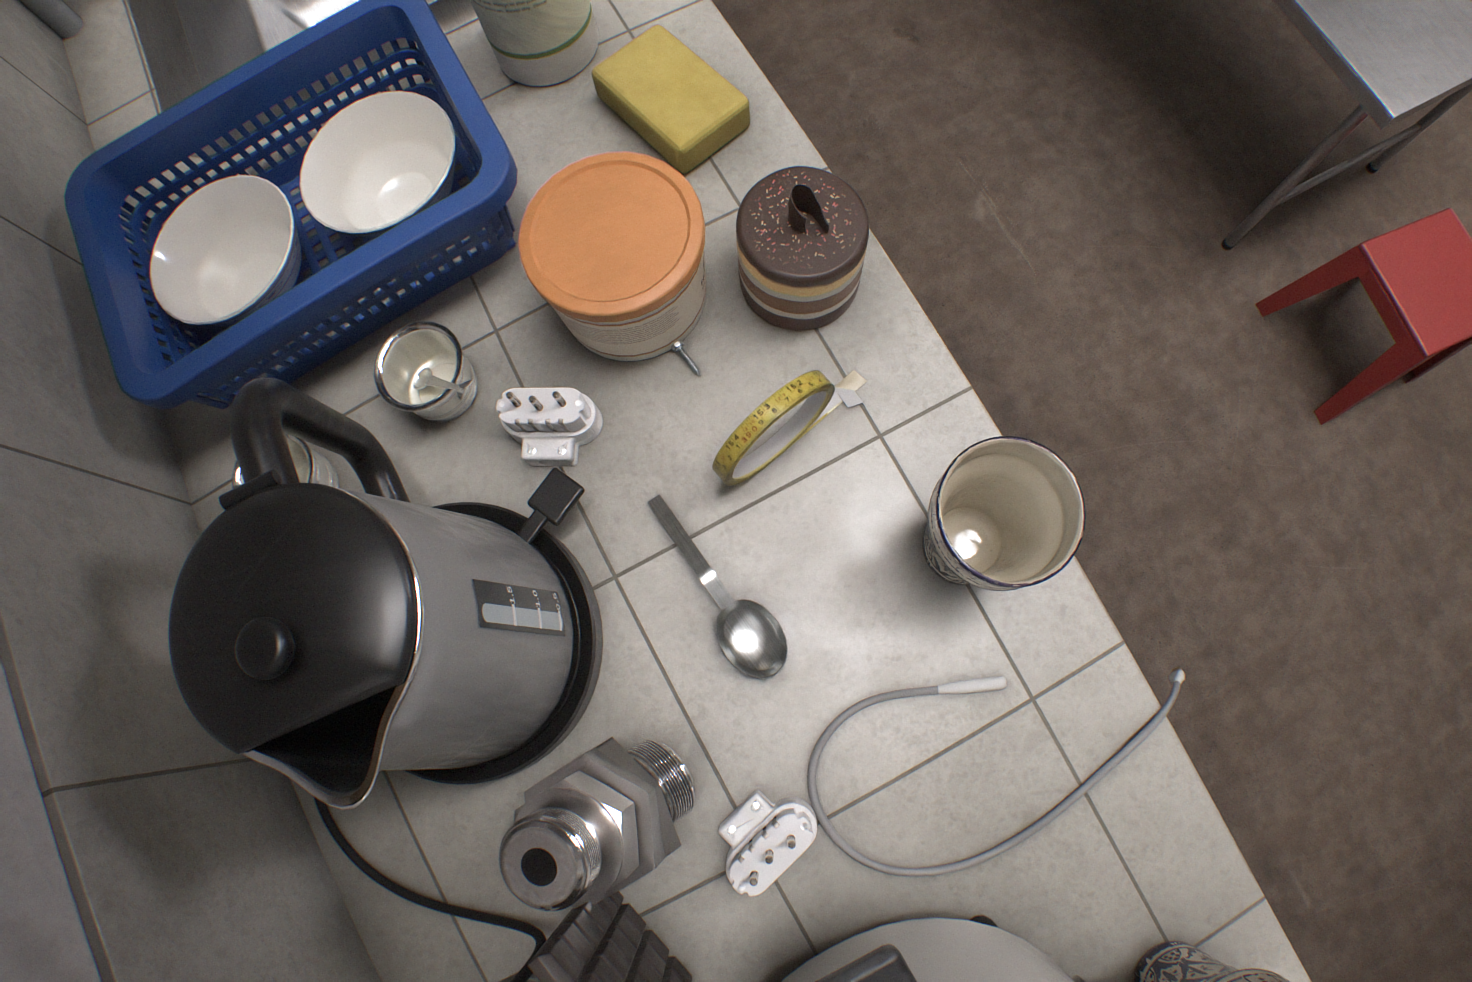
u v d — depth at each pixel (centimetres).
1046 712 50.6
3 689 32.6
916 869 48.2
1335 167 136.8
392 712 30.5
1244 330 146.4
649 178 49.0
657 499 53.6
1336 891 124.3
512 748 46.7
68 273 50.7
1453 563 136.2
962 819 49.2
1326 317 146.9
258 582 30.4
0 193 47.0
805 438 54.6
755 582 52.6
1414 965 121.2
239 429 33.5
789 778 50.0
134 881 33.5
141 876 34.1
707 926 48.0
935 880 48.5
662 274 47.6
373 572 30.8
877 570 52.7
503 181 48.2
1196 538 138.1
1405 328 117.9
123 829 34.5
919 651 51.5
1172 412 143.1
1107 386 144.2
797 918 48.1
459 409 54.3
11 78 53.9
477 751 41.8
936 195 152.8
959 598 52.2
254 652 28.0
